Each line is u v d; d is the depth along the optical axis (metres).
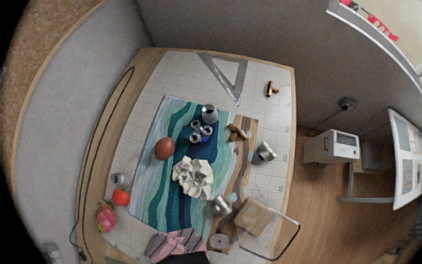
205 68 0.543
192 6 0.507
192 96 0.487
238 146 0.416
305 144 1.259
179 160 0.392
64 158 0.279
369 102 0.721
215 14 0.538
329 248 0.802
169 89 0.498
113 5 0.345
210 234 0.305
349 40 0.434
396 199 0.336
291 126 0.473
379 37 0.336
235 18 0.542
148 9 0.517
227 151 0.409
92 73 0.394
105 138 0.427
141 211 0.316
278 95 0.499
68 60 0.248
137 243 0.264
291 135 0.460
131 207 0.316
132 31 0.549
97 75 0.427
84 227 0.243
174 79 0.518
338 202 1.039
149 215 0.314
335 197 1.067
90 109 0.426
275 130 0.443
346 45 0.466
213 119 0.425
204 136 0.374
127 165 0.375
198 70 0.538
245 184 0.370
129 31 0.528
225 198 0.353
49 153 0.199
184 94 0.490
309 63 0.664
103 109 0.474
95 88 0.434
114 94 0.514
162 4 0.494
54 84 0.209
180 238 0.286
